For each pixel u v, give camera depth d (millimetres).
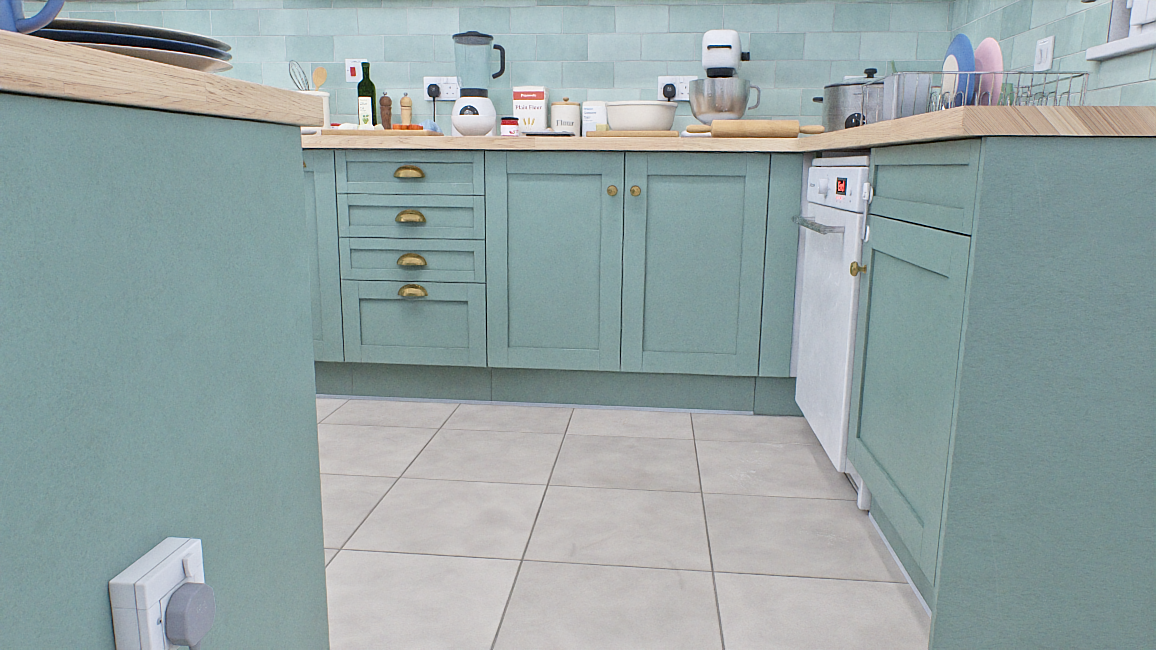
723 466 2189
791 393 2619
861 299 1763
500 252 2564
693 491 2018
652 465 2190
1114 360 1159
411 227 2579
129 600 681
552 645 1364
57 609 623
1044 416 1185
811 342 2221
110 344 675
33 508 595
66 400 626
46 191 599
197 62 870
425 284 2611
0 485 564
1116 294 1141
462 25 2999
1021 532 1222
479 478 2088
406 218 2547
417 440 2371
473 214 2557
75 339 634
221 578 863
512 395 2721
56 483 618
